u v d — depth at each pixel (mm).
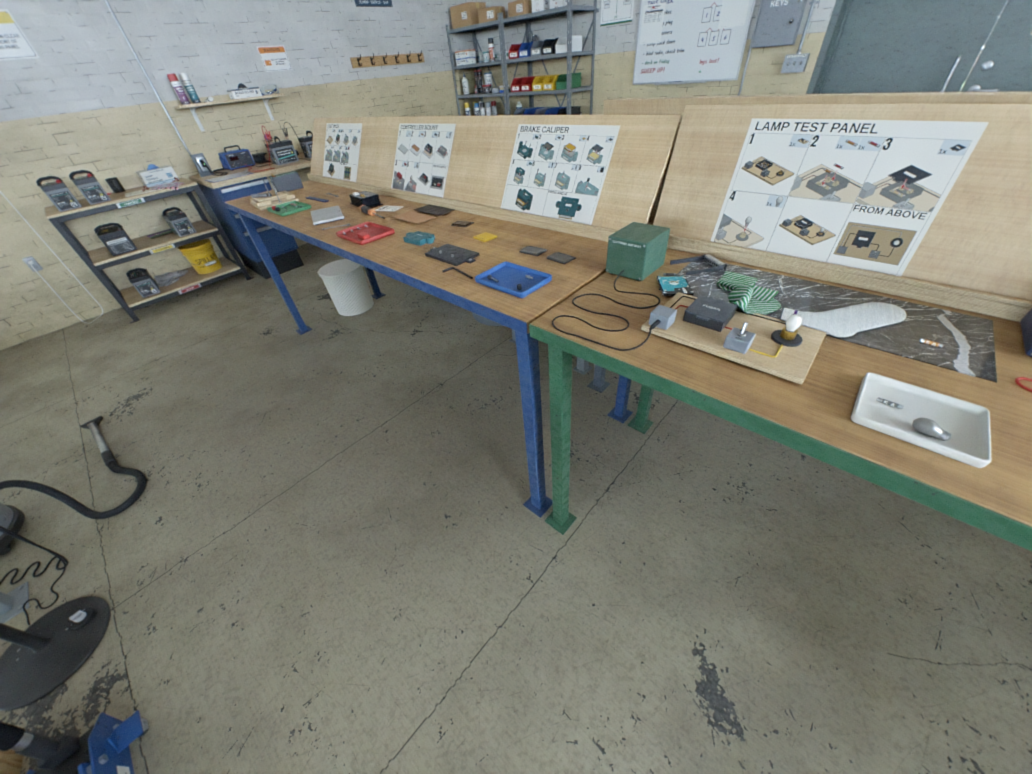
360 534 1461
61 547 1515
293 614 1255
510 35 4433
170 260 3454
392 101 4348
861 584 1184
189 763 984
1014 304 713
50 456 1931
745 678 1032
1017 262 709
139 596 1338
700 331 754
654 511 1436
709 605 1177
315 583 1329
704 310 766
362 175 2038
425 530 1452
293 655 1162
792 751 915
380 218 1612
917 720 935
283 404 2104
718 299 869
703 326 764
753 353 687
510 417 1883
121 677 1148
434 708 1038
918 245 790
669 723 975
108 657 1193
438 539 1420
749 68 3199
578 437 1748
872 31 2813
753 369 677
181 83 3069
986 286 742
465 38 4689
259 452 1837
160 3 2820
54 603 1339
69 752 929
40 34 2488
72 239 2646
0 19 2354
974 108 694
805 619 1126
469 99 5060
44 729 1059
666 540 1347
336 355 2441
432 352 2378
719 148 979
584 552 1338
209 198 3330
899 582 1178
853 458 526
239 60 3271
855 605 1142
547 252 1171
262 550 1440
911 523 1317
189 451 1880
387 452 1772
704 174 1017
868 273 839
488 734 988
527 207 1380
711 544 1322
